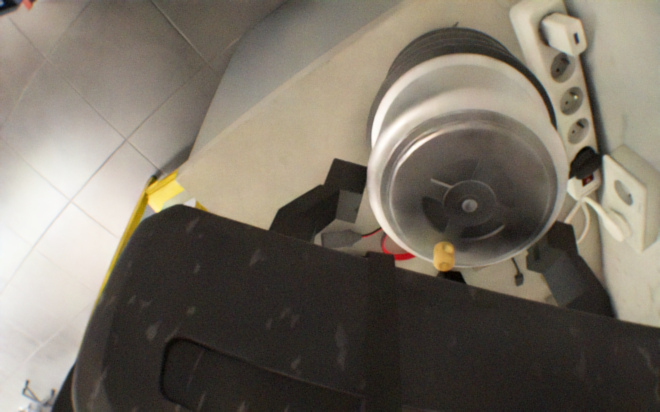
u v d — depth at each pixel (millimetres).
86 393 67
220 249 98
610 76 352
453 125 110
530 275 665
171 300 87
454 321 93
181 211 105
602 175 515
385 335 83
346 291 95
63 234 1454
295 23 678
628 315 681
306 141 424
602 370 85
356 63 380
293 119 405
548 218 120
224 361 81
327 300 93
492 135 107
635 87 316
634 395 80
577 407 78
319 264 99
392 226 138
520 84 136
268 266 97
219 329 84
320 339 86
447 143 112
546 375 84
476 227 130
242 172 433
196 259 95
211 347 81
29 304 1675
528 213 118
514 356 87
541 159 108
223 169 426
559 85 386
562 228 132
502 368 85
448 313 94
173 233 99
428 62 143
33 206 1339
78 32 1005
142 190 1408
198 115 1276
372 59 380
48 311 1729
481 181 116
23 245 1443
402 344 87
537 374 84
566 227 133
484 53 138
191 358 80
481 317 94
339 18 491
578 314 98
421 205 127
